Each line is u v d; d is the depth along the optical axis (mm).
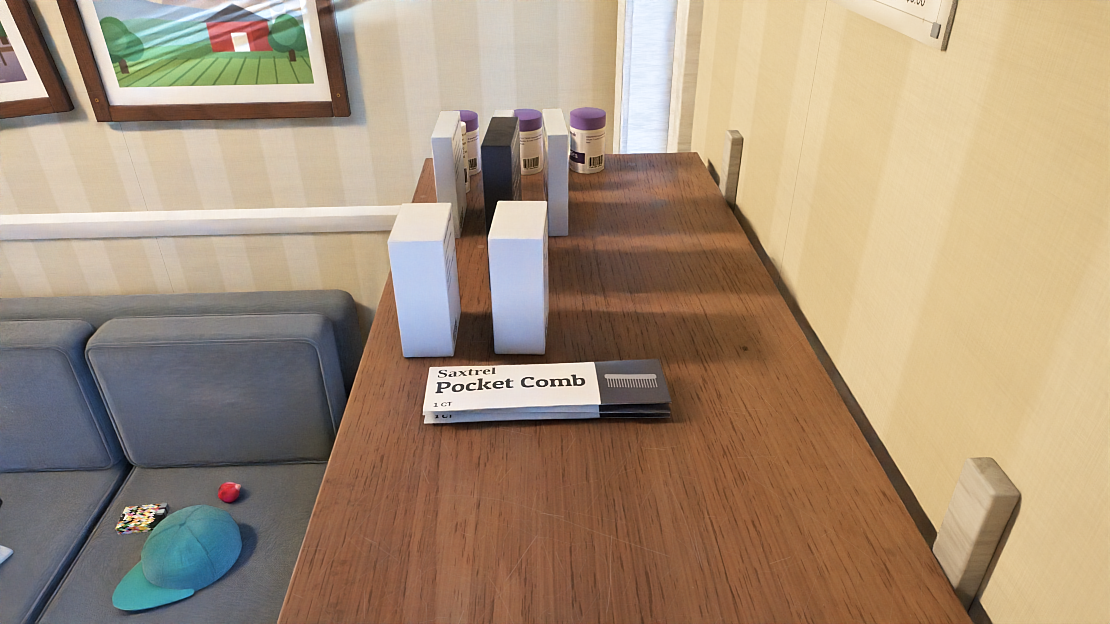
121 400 1715
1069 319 288
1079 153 281
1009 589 330
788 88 593
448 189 648
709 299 576
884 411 444
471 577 357
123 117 1645
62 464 1813
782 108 609
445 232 483
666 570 359
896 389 428
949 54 365
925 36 381
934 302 385
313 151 1724
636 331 539
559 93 1670
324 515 392
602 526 383
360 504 399
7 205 1772
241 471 1827
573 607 342
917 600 343
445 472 419
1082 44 278
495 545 374
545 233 501
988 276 339
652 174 801
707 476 413
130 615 1483
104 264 1860
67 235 1806
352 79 1641
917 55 396
